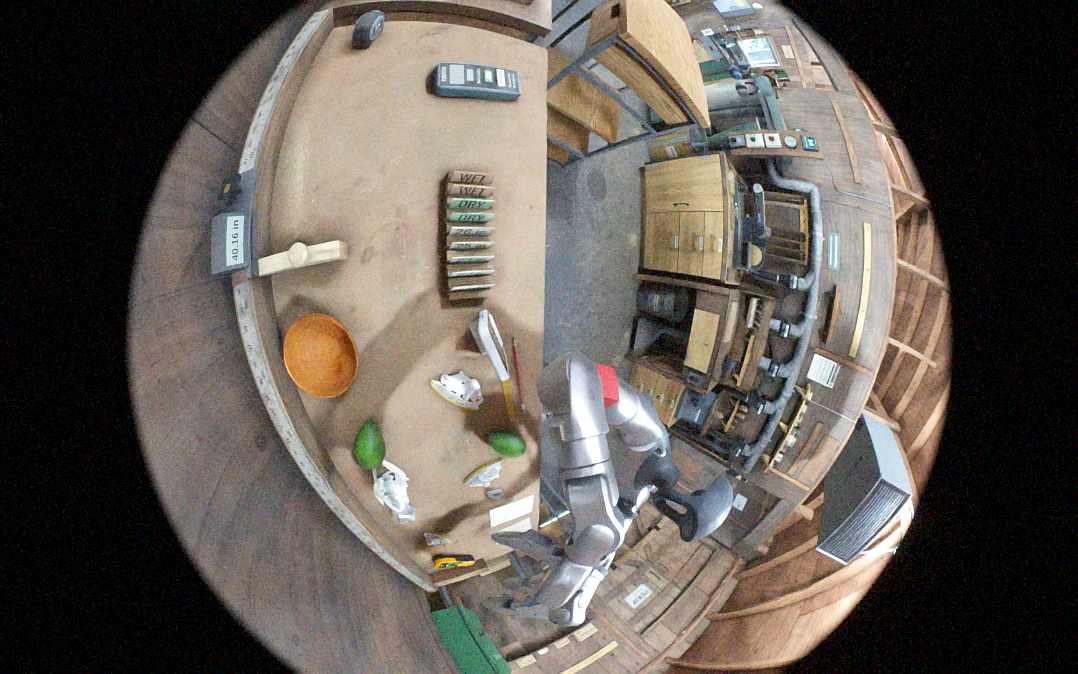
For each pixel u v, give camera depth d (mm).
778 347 1309
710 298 1351
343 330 253
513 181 344
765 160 886
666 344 2384
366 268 271
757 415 1497
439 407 394
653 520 2330
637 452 367
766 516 1197
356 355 252
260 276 153
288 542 109
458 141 274
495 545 629
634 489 420
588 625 1028
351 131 179
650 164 1483
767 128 638
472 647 281
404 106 203
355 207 233
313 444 245
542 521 1912
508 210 358
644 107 1426
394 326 318
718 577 1188
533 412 518
